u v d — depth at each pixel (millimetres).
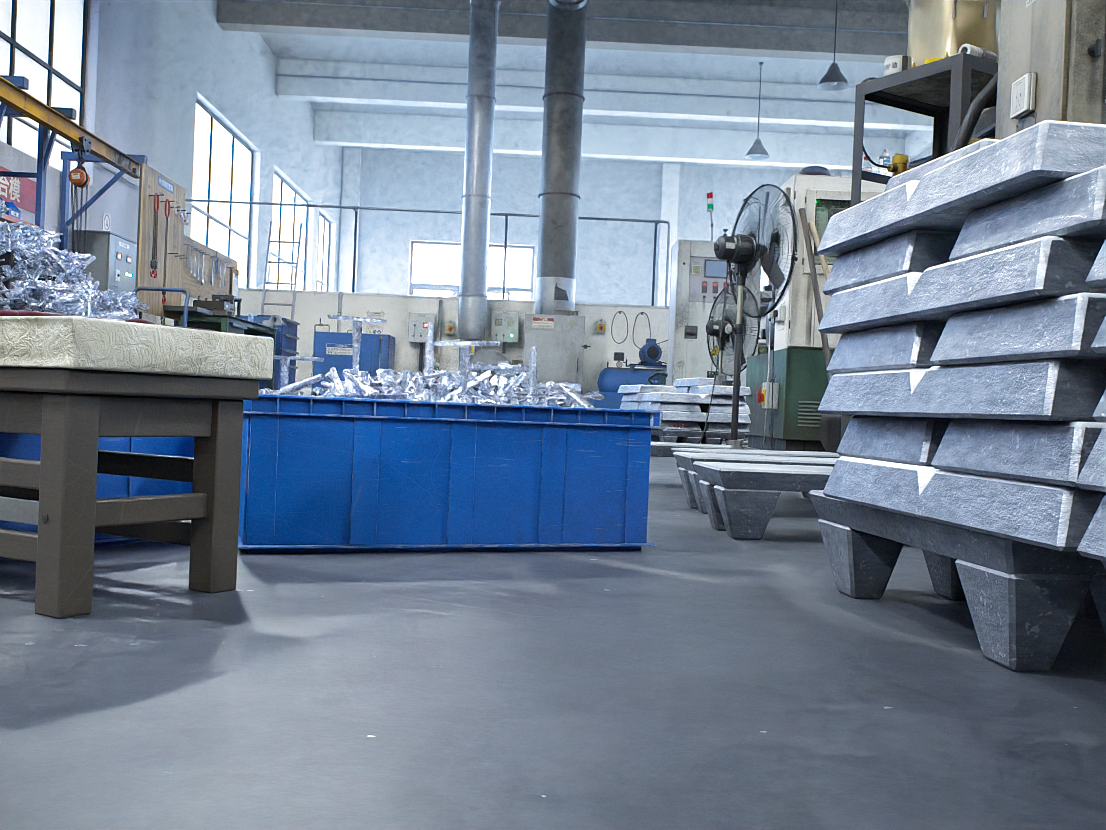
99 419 1027
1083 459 793
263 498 1443
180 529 1181
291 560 1401
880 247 1170
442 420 1519
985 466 910
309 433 1466
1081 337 786
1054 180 861
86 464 1006
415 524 1519
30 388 996
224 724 694
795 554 1677
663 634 1032
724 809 581
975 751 703
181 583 1199
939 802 606
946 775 653
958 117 3164
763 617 1141
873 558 1269
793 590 1327
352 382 1689
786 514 2360
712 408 5624
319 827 534
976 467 924
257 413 1431
